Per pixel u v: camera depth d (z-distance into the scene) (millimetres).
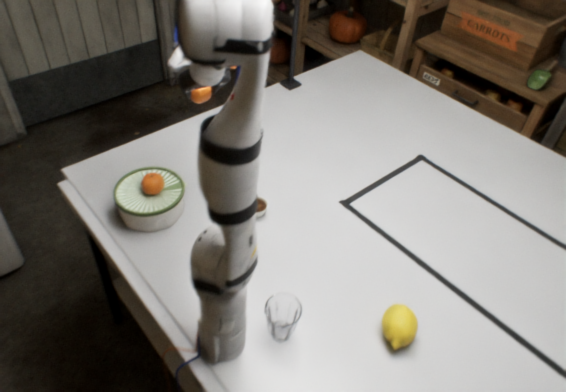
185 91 1121
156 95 3199
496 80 1931
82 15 2715
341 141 1595
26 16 2538
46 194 2495
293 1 3008
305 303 1136
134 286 1156
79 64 2860
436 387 1006
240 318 944
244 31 545
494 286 1196
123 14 2863
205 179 696
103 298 2060
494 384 1017
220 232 847
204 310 920
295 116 1688
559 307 1161
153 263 1203
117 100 3138
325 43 2701
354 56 2020
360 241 1282
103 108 3067
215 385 991
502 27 1978
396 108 1749
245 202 722
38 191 2508
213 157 662
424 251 1267
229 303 894
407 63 2391
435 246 1281
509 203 1412
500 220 1361
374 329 1095
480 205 1401
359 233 1303
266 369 1017
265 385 992
